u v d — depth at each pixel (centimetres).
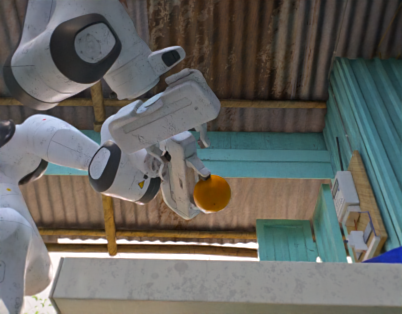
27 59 59.3
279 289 37.2
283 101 234.0
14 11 218.5
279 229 232.8
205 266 38.9
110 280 38.0
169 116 70.3
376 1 210.4
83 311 38.9
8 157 110.4
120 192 92.3
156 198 265.4
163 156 76.3
